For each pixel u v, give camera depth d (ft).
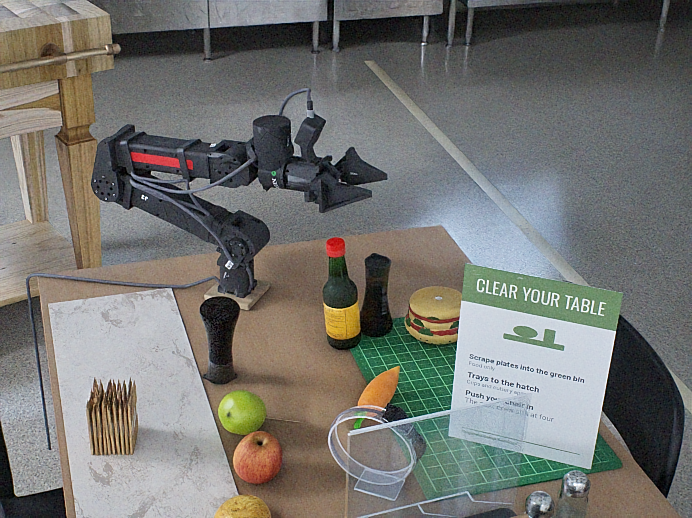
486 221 12.463
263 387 5.545
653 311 10.853
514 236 12.162
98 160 6.105
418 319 5.838
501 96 15.991
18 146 10.647
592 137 14.727
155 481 4.894
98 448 5.030
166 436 5.172
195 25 16.418
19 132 9.160
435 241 6.972
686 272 11.562
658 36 18.718
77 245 10.067
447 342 5.832
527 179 13.492
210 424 5.261
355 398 5.487
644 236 12.253
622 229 12.387
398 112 15.323
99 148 6.062
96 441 4.990
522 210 12.737
